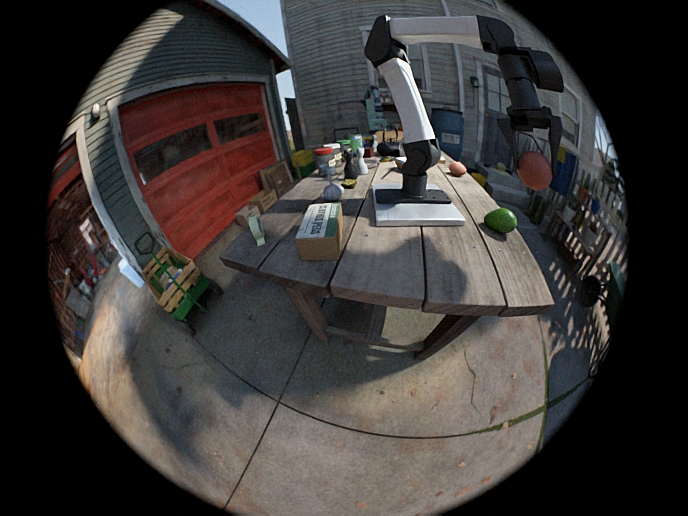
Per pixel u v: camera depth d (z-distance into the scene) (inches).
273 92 88.99
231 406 21.05
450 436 11.75
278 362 31.30
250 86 72.78
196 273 36.51
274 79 83.48
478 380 19.27
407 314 37.19
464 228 12.13
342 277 10.31
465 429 11.57
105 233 84.69
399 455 11.76
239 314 42.25
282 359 31.92
